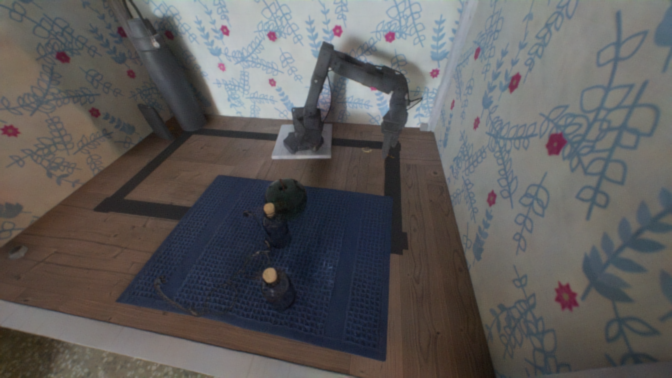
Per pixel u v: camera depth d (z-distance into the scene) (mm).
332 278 368
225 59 630
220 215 465
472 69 438
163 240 431
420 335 312
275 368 294
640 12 165
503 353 270
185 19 574
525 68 283
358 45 549
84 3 518
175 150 634
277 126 706
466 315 327
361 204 474
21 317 348
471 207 385
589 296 179
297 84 646
